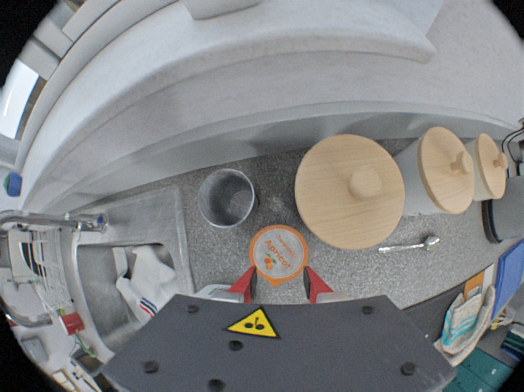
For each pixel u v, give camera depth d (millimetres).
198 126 201
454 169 132
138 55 90
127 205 300
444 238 239
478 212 232
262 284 261
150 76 85
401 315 61
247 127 196
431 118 192
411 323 53
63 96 121
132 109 132
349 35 77
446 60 90
